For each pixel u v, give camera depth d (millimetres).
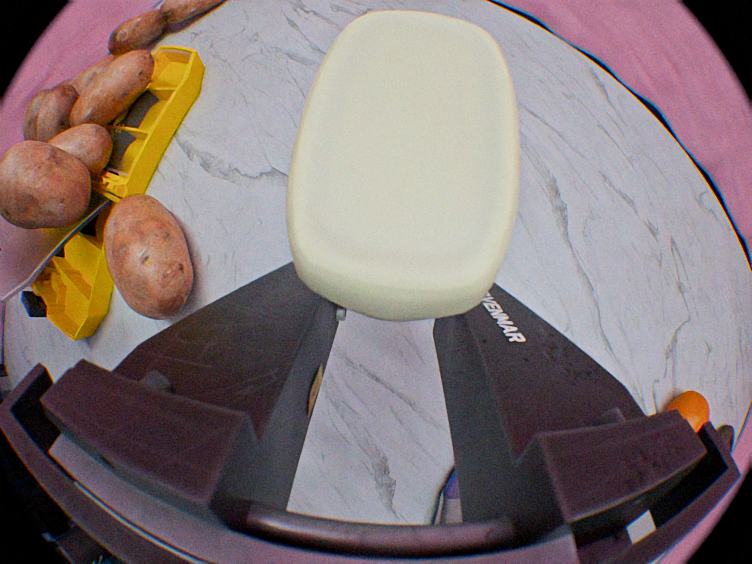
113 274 144
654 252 177
